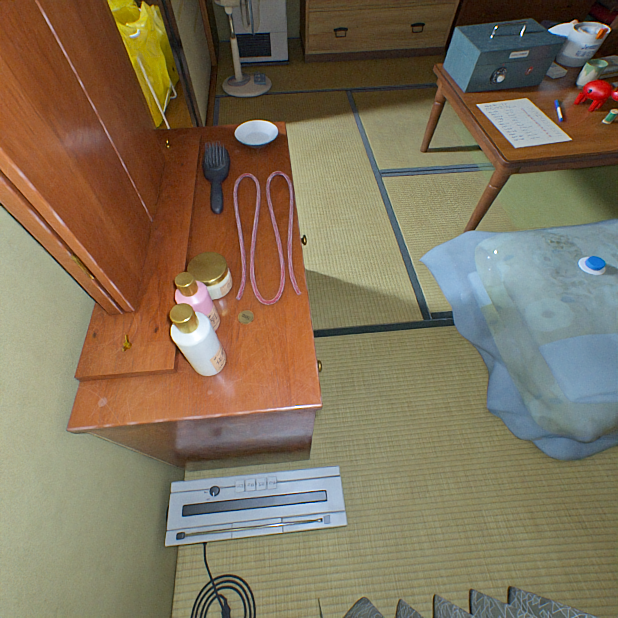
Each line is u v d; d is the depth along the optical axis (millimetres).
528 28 1396
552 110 1333
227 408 505
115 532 624
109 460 621
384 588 866
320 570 886
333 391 1144
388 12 2283
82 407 507
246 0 1841
